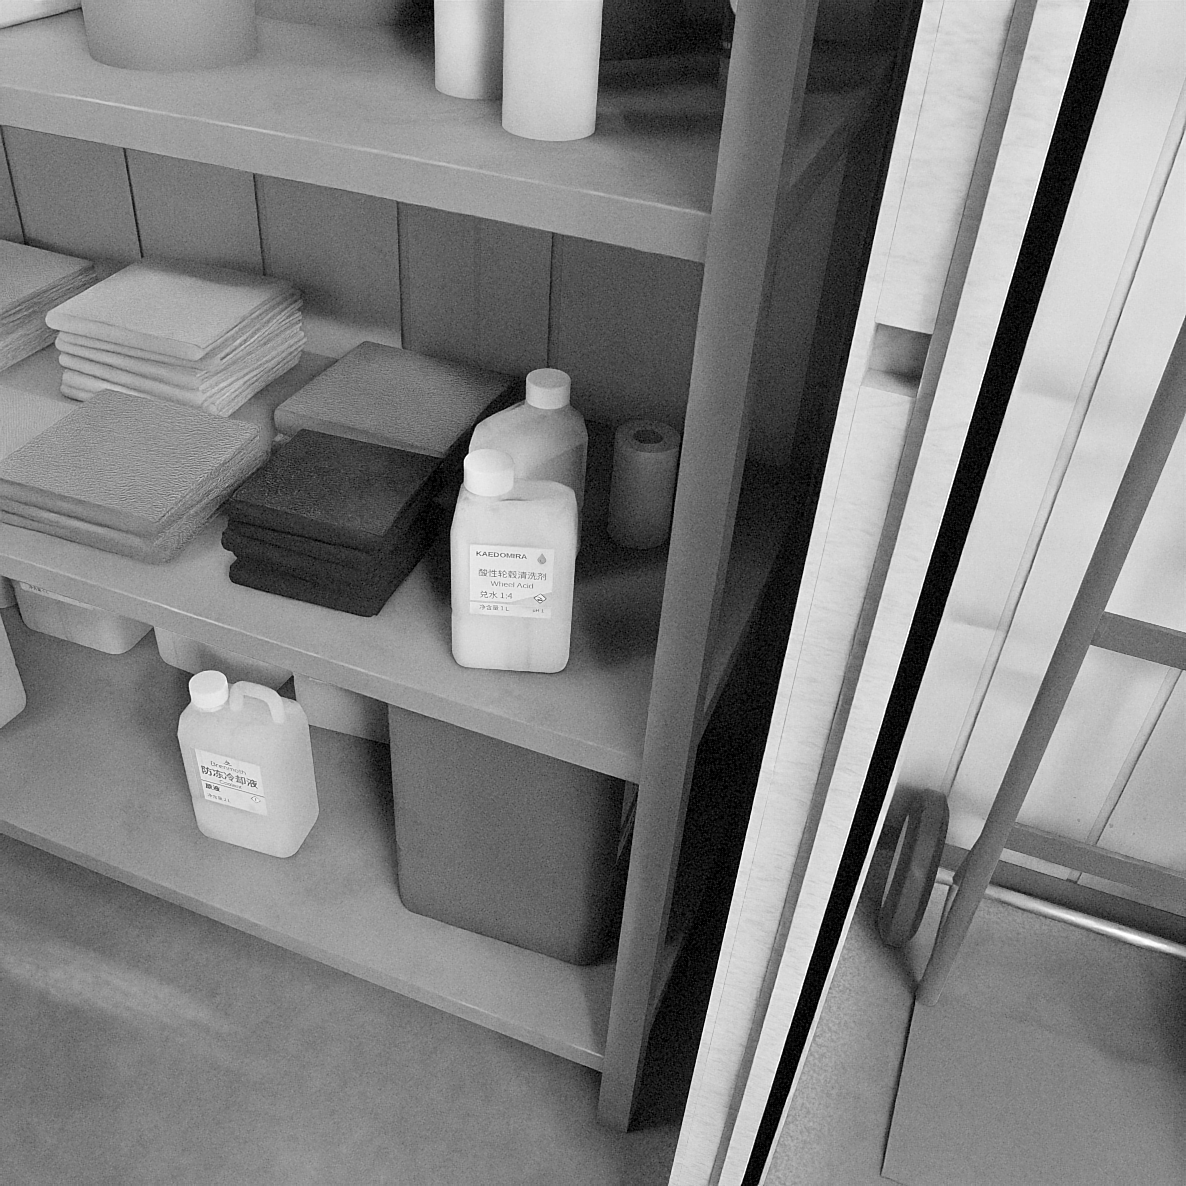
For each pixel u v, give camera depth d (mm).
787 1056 946
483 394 1283
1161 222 1046
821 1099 1312
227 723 1280
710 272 678
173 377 1246
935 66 457
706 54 964
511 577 941
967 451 597
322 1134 1244
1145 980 1462
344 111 778
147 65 827
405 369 1318
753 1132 914
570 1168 1233
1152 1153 1274
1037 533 1268
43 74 811
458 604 962
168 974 1384
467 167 703
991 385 573
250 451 1194
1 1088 1257
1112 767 1399
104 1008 1342
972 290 489
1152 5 955
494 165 708
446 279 1351
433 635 1039
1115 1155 1271
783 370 1264
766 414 1302
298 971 1400
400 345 1427
